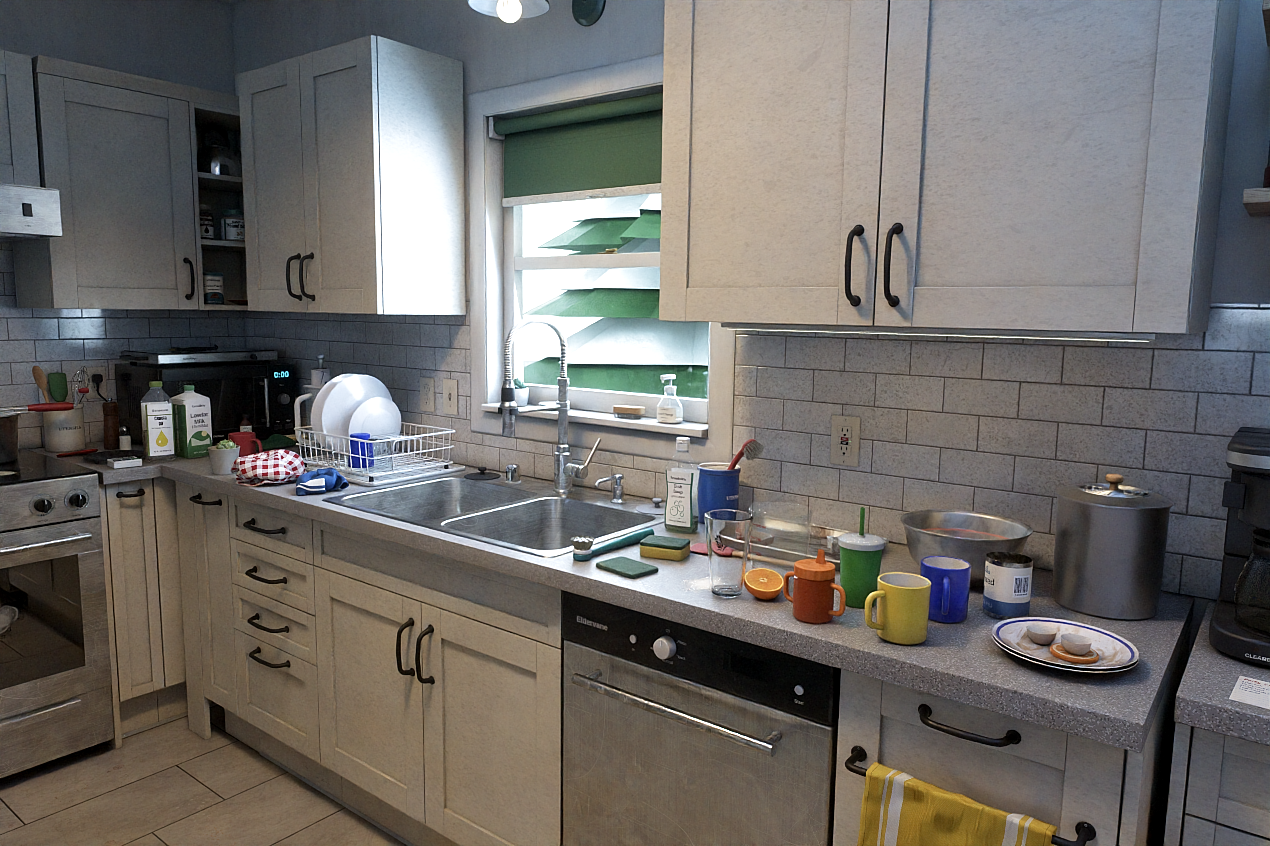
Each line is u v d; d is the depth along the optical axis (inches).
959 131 57.48
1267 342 58.86
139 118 114.17
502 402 87.25
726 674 60.01
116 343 126.24
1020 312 55.91
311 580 92.39
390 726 86.46
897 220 60.27
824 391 79.28
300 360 132.17
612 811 68.12
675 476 78.32
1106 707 44.99
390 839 91.32
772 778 58.66
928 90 58.47
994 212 56.61
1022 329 55.96
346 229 100.23
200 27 131.77
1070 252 54.07
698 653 61.32
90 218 110.66
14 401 116.85
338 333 125.40
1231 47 56.20
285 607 96.23
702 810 62.60
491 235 105.52
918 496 74.77
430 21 107.46
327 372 120.53
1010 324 56.35
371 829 93.01
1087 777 46.50
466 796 80.02
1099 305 53.09
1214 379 60.90
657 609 61.63
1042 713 46.11
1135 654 49.67
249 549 99.99
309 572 92.49
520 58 98.77
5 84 102.32
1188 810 48.14
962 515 69.90
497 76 101.26
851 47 61.14
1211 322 60.69
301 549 93.07
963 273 58.17
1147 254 51.28
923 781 50.99
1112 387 64.91
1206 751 47.35
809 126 63.97
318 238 103.38
